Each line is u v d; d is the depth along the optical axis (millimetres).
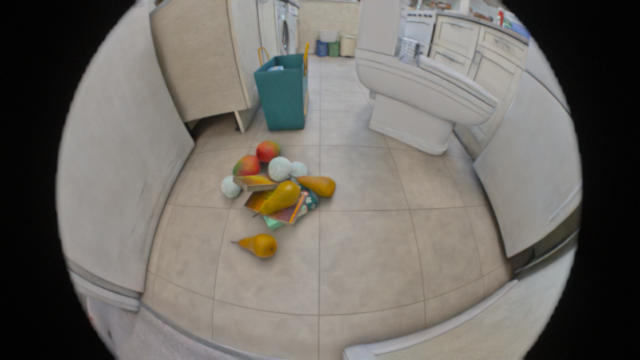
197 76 490
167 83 460
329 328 351
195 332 292
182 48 344
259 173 649
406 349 240
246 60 544
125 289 228
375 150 728
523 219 291
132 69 188
